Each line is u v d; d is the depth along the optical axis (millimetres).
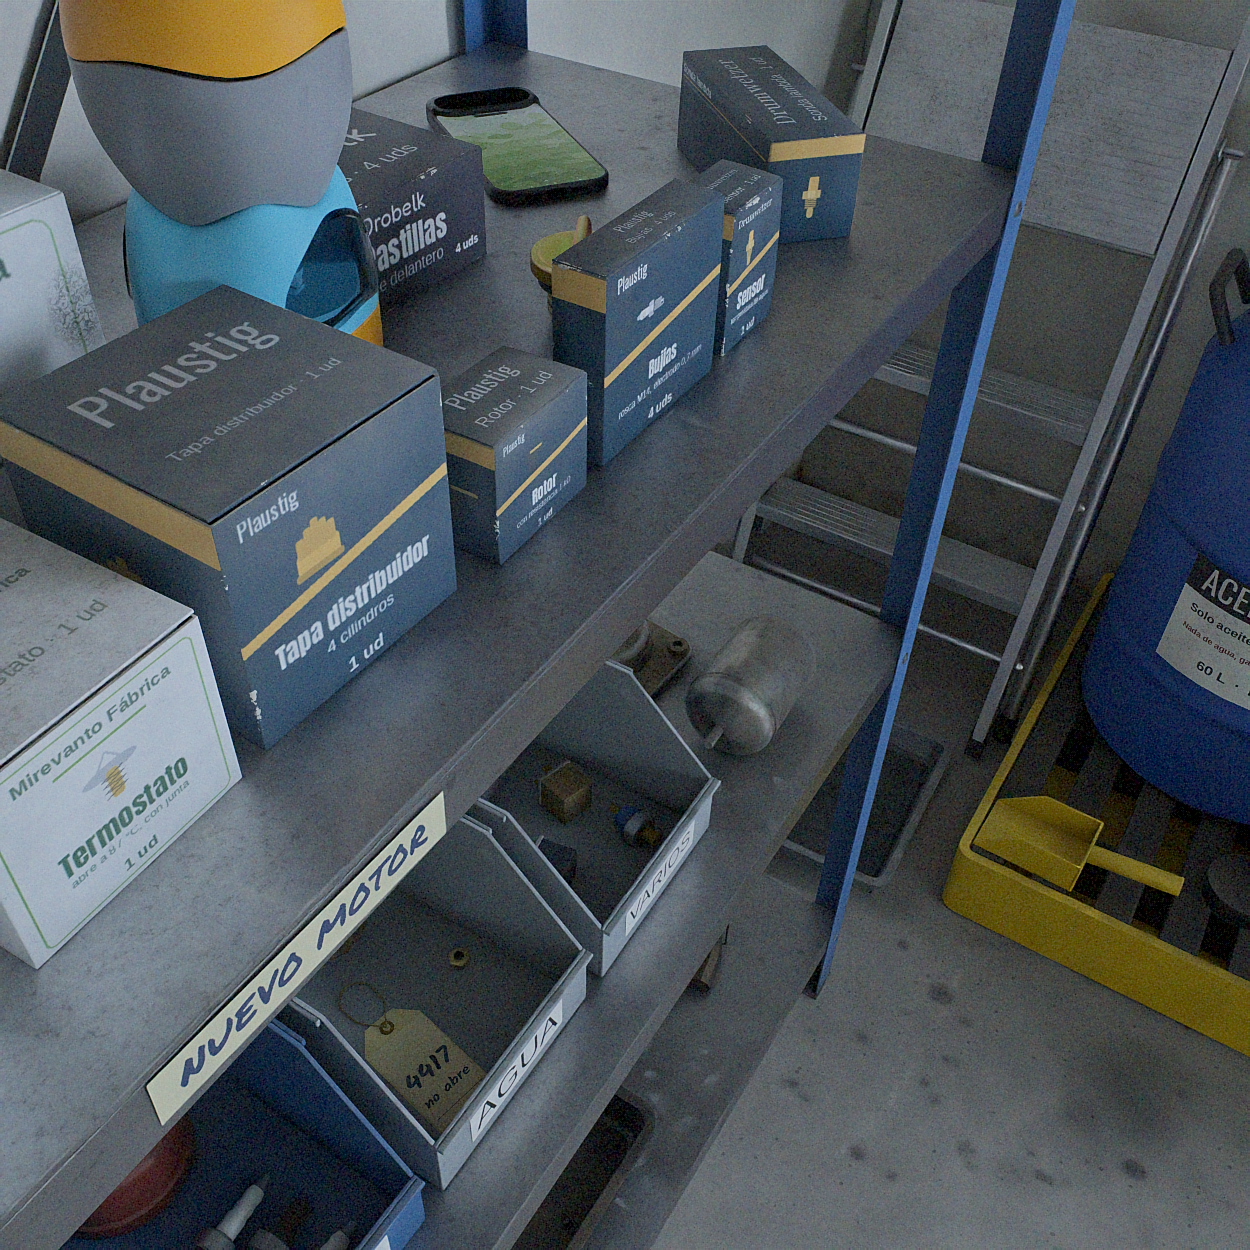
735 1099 1232
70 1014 351
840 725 1000
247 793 411
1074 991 1447
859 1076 1363
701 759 970
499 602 485
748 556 1801
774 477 604
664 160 808
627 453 562
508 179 759
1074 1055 1388
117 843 371
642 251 510
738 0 1312
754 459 570
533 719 470
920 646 1875
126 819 371
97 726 346
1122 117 1404
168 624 360
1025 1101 1346
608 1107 1182
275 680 413
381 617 451
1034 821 1491
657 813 924
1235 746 1401
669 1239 1230
